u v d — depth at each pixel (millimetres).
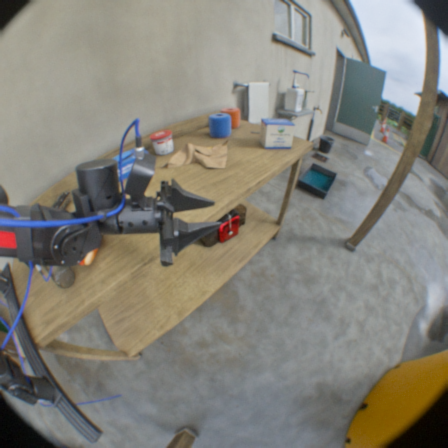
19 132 288
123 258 361
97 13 208
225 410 543
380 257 1146
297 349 794
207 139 808
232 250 1138
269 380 673
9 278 242
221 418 499
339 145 2855
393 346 567
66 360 614
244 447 305
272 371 715
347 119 2954
